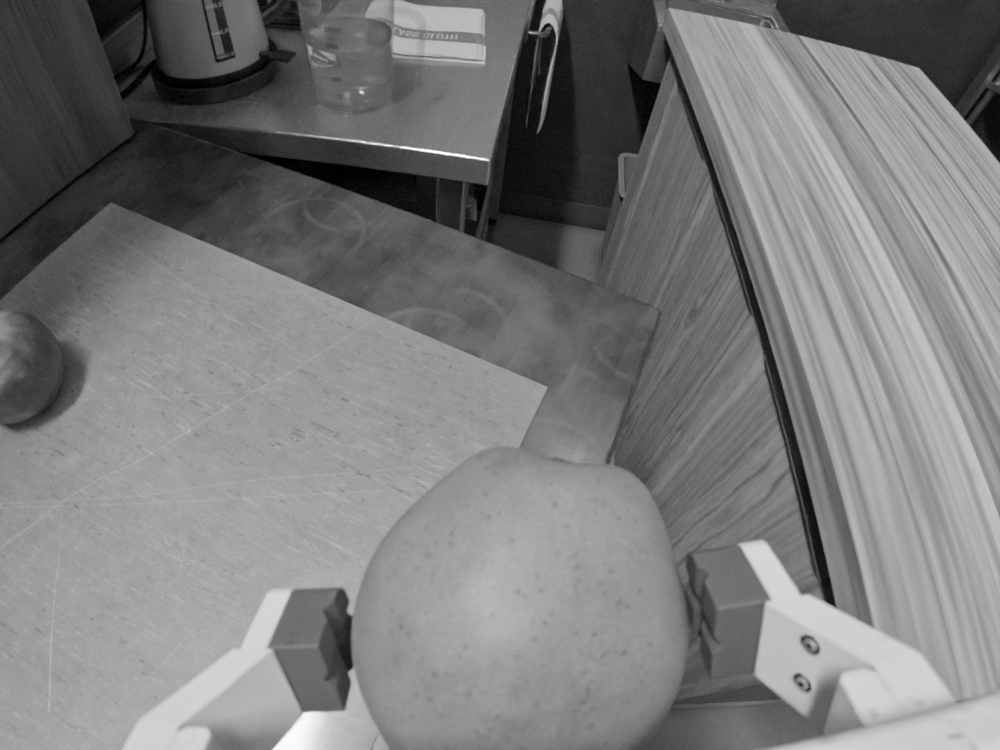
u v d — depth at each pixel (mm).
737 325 760
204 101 679
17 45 334
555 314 403
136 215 417
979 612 412
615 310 412
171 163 459
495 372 368
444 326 386
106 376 333
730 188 748
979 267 688
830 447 494
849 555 447
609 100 1604
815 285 618
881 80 1008
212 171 457
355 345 368
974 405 544
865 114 899
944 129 927
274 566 283
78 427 311
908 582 425
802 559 556
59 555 268
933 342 590
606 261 1551
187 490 299
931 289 644
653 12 1186
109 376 334
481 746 80
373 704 89
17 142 369
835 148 809
